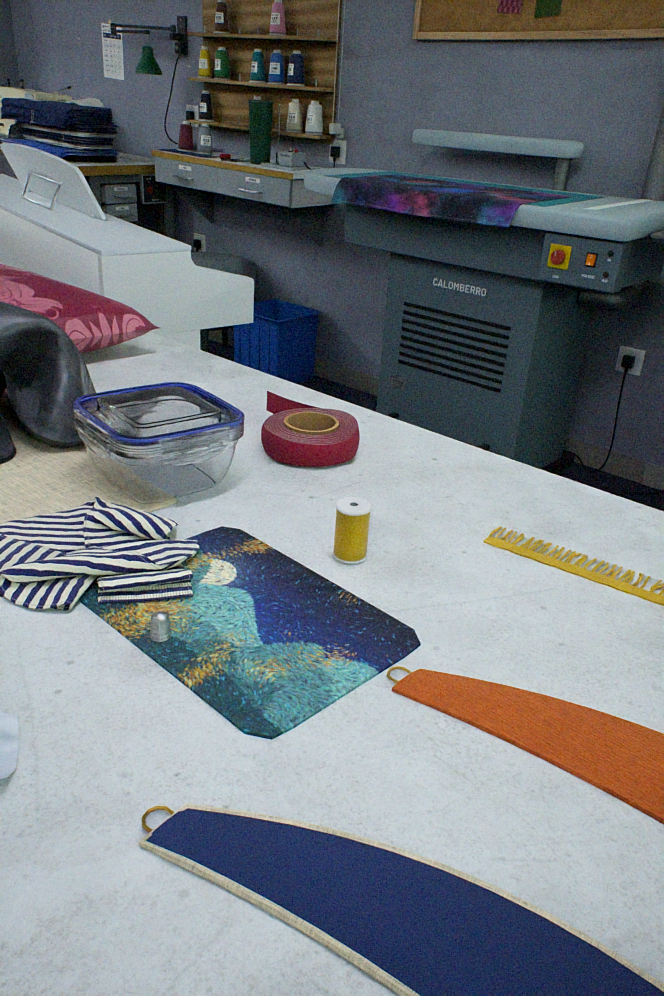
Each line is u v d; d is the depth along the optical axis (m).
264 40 3.447
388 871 0.481
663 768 0.566
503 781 0.554
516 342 2.549
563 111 2.732
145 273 2.035
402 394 2.902
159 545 0.775
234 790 0.535
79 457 0.974
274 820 0.510
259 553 0.795
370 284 3.442
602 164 2.694
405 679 0.632
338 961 0.439
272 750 0.568
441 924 0.454
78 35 4.235
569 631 0.711
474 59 2.885
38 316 0.993
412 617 0.717
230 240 3.924
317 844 0.495
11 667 0.634
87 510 0.842
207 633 0.677
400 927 0.451
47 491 0.893
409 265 2.733
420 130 2.975
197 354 1.362
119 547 0.768
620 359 2.814
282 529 0.845
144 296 2.056
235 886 0.468
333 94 3.292
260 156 3.381
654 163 2.496
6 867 0.481
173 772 0.546
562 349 2.673
